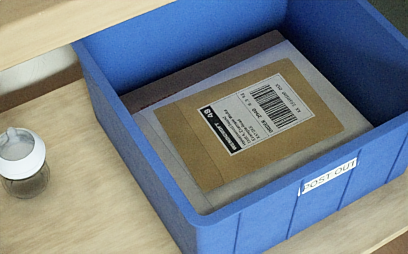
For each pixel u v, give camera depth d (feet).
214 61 3.982
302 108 3.619
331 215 3.509
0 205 3.521
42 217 3.483
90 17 1.185
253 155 3.443
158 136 3.575
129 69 3.777
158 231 3.445
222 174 3.384
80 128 3.822
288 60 3.869
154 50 3.784
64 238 3.414
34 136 3.405
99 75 3.173
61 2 1.141
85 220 3.477
